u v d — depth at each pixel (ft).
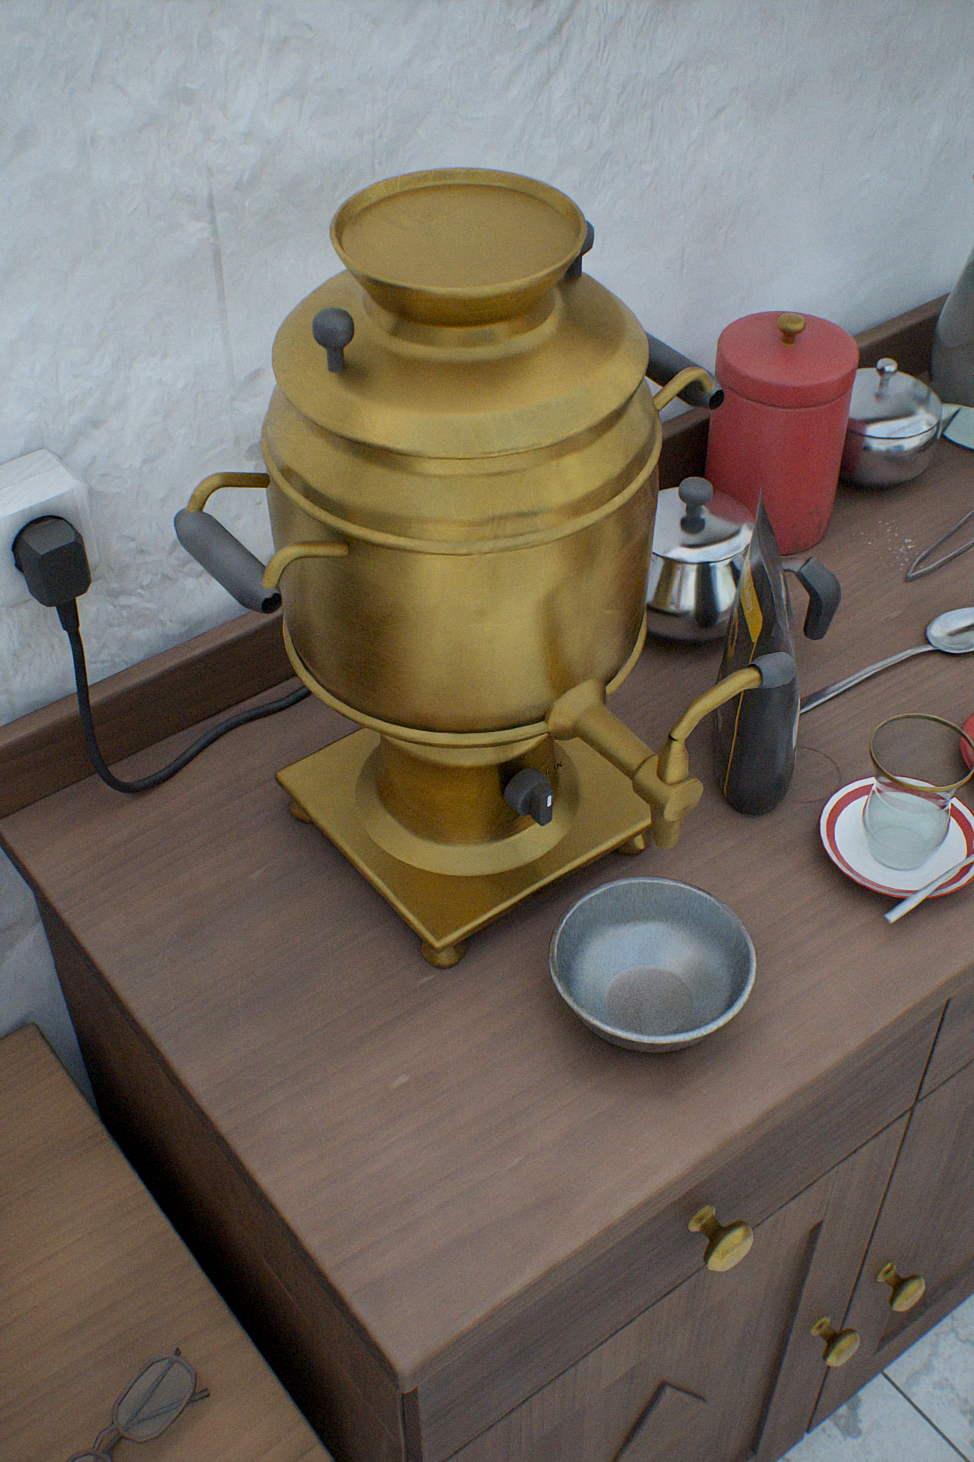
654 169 3.684
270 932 3.237
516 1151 2.885
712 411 3.959
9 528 2.981
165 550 3.437
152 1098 3.603
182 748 3.603
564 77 3.373
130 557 3.390
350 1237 2.768
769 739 3.297
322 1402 3.544
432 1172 2.856
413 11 3.062
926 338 4.579
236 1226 3.454
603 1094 2.968
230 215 3.071
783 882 3.324
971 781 3.523
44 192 2.811
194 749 3.571
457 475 2.472
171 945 3.214
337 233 2.488
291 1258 3.133
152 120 2.860
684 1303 3.415
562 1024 3.078
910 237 4.427
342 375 2.489
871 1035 3.063
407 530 2.508
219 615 3.637
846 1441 5.236
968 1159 4.290
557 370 2.485
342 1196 2.823
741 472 3.935
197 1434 3.243
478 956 3.193
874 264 4.397
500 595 2.577
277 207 3.126
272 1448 3.223
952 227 4.521
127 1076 3.743
